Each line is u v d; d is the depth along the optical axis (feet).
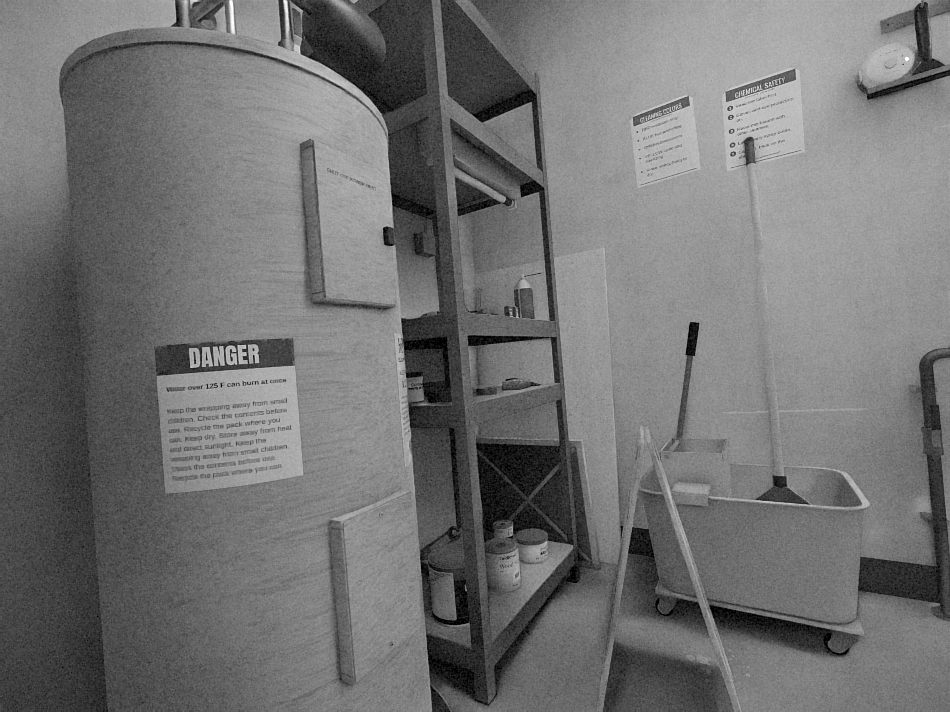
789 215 4.631
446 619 3.697
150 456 1.846
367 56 3.422
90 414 2.009
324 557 2.012
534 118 5.179
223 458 1.855
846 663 3.452
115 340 1.881
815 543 3.492
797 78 4.552
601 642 3.937
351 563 2.022
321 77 2.143
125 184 1.857
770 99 4.679
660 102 5.260
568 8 5.817
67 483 2.627
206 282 1.859
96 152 1.900
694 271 5.131
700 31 5.009
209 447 1.845
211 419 1.848
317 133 2.113
